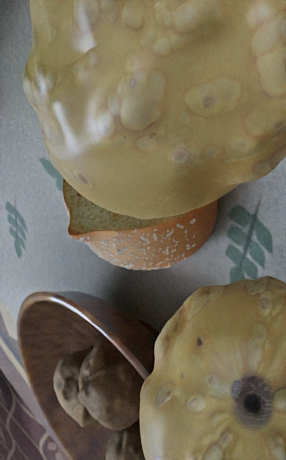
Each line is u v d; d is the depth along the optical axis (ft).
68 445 0.972
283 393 0.445
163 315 0.794
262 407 0.451
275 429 0.447
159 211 0.381
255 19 0.301
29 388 1.312
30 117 0.802
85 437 0.972
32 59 0.370
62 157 0.364
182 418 0.464
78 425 0.970
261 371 0.452
